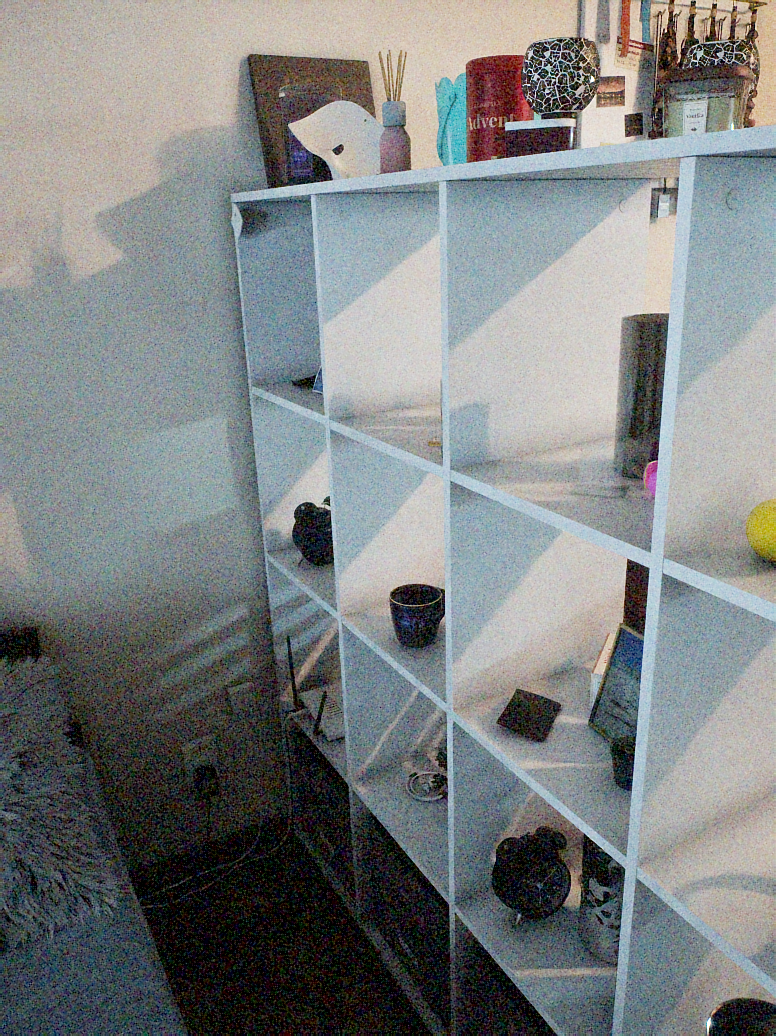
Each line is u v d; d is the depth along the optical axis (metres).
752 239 0.727
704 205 0.688
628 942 0.956
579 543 1.252
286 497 1.812
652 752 0.870
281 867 2.010
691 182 0.677
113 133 1.475
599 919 1.213
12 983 1.113
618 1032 1.010
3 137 1.394
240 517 1.810
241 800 2.025
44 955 1.155
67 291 1.511
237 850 2.043
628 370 0.994
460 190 0.985
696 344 0.730
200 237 1.601
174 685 1.846
